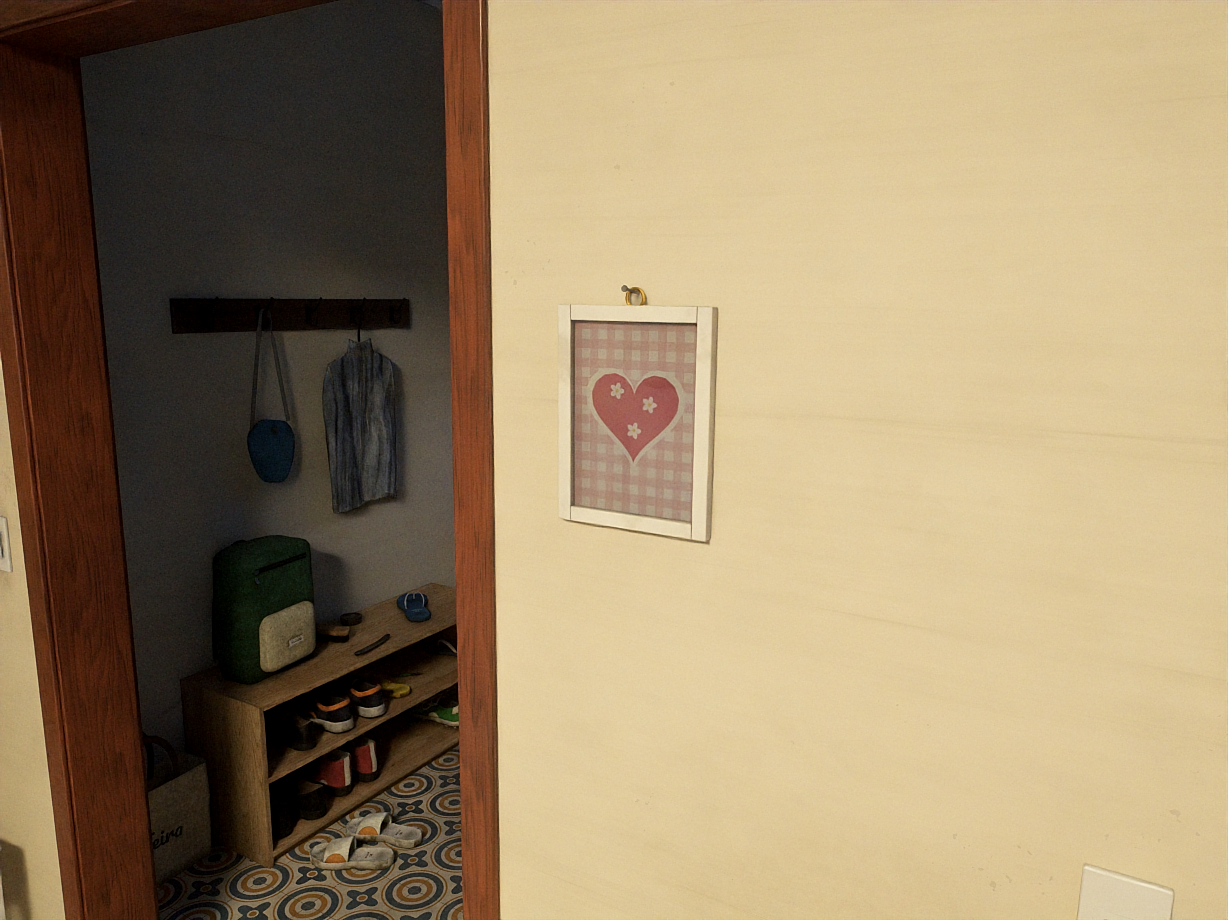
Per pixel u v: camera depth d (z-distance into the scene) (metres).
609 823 1.163
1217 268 0.743
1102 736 0.843
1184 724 0.807
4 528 1.854
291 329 2.909
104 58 2.339
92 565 1.874
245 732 2.562
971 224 0.834
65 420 1.796
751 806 1.050
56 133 1.726
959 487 0.875
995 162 0.815
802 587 0.975
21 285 1.701
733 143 0.939
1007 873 0.908
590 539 1.110
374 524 3.344
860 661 0.954
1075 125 0.779
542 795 1.215
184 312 2.584
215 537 2.770
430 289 3.469
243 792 2.613
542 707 1.191
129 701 1.976
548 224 1.071
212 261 2.664
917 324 0.872
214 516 2.759
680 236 0.986
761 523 0.989
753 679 1.023
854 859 0.993
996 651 0.881
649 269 1.011
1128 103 0.757
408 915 2.417
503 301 1.122
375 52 3.113
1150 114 0.750
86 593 1.869
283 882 2.547
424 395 3.501
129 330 2.471
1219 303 0.746
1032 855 0.893
